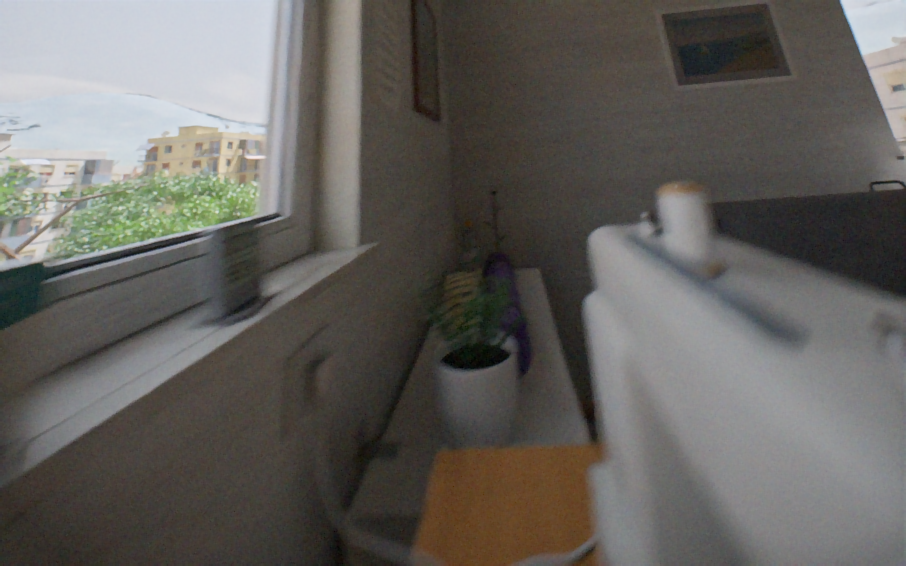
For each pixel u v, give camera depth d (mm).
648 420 248
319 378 446
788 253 1326
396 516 476
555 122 1852
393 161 909
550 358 811
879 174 1667
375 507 488
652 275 228
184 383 268
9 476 178
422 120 1285
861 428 96
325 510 477
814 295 174
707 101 1817
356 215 664
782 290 182
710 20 1912
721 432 148
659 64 1887
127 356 297
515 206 1761
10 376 193
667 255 201
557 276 1665
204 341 313
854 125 1731
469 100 1920
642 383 254
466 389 555
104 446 215
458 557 344
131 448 255
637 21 1959
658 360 210
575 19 1992
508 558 340
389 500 497
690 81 1837
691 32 1904
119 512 244
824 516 98
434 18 1653
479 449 472
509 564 335
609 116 1837
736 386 135
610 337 281
